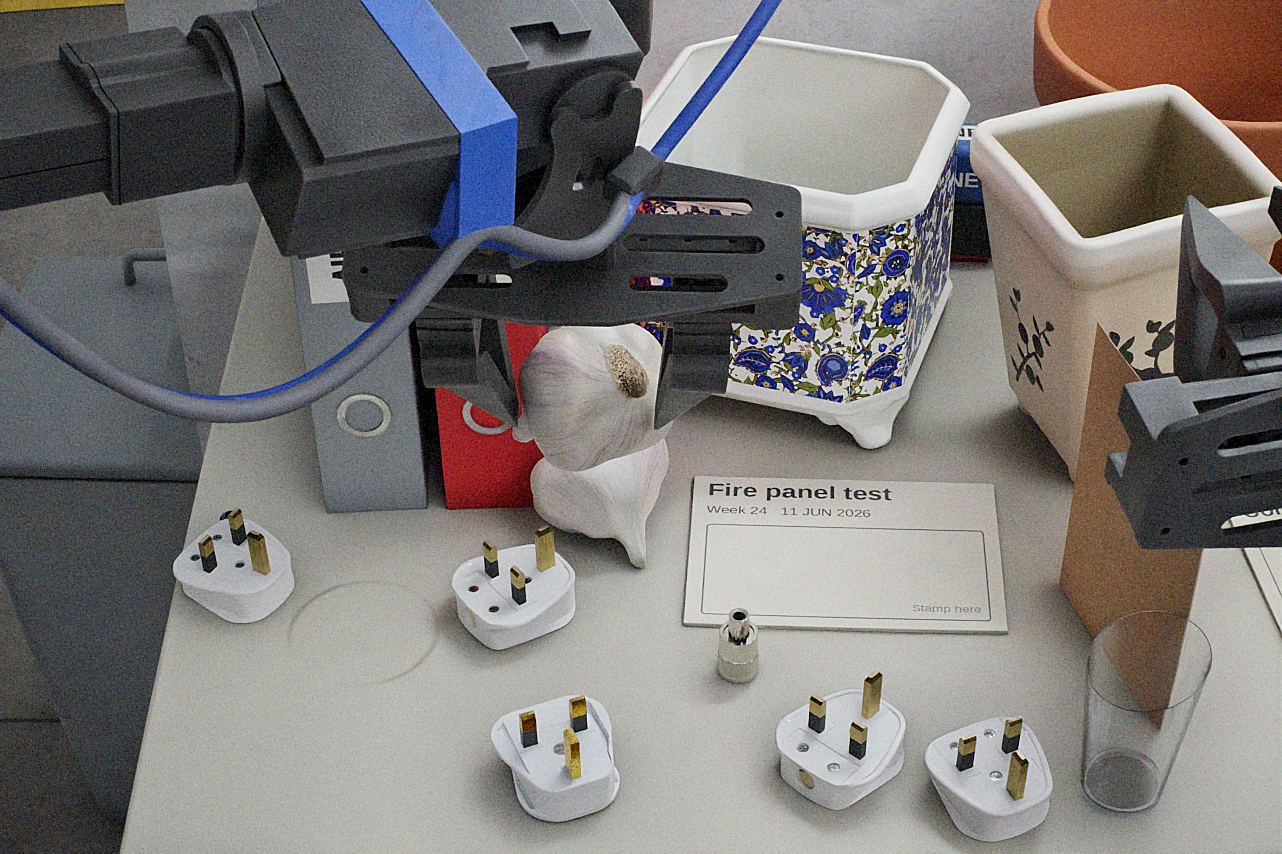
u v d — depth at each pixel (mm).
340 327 925
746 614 883
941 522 975
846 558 956
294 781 853
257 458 1028
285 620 933
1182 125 967
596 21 562
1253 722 866
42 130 482
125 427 1717
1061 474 1005
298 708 888
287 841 826
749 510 985
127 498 1706
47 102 495
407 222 534
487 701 890
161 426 1717
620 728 876
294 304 1136
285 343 1107
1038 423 1011
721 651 890
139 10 1193
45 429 1717
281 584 935
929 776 849
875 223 939
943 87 1029
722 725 876
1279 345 507
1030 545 964
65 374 1780
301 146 503
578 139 570
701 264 660
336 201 512
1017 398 1055
